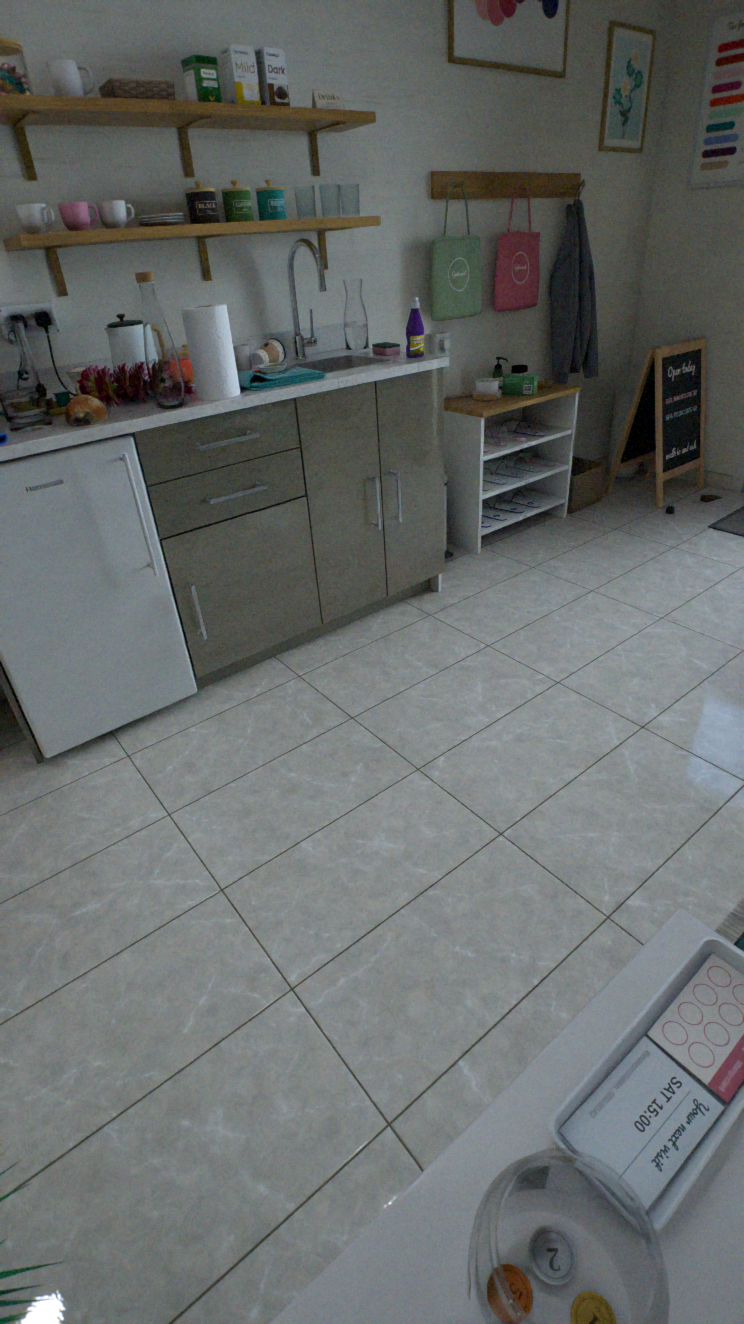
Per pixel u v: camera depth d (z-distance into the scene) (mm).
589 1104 399
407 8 2085
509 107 2475
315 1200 969
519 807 1626
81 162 1723
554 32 2447
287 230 1972
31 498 1535
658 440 3124
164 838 1609
